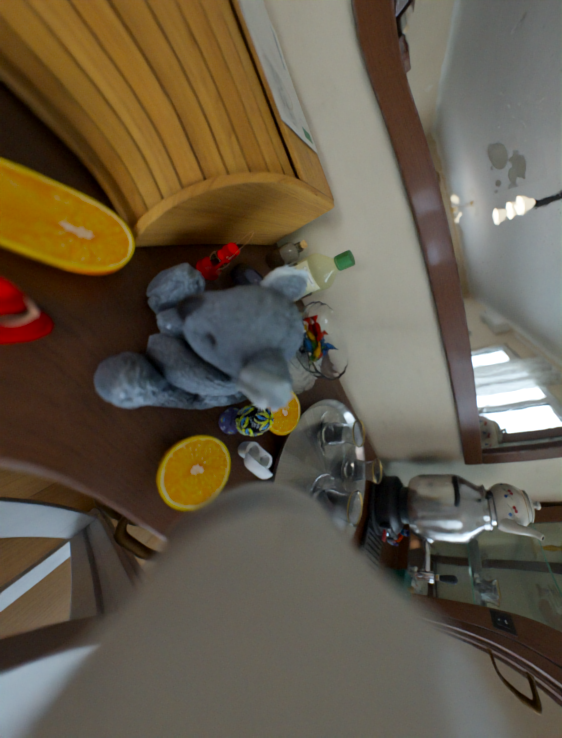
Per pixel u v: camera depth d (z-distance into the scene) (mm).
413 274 412
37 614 403
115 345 154
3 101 130
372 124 301
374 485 594
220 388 183
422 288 420
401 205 357
